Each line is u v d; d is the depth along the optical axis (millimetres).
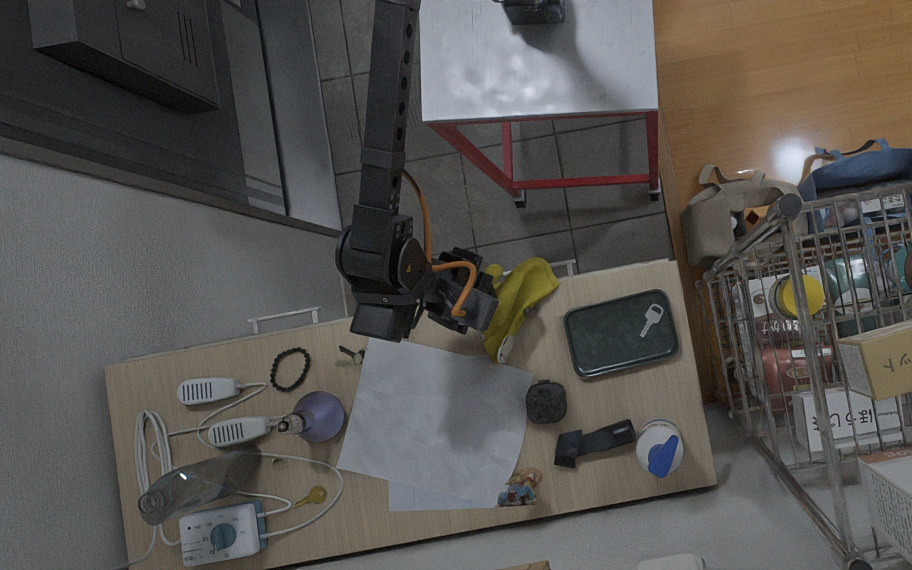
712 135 2030
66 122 1270
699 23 2052
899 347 521
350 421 1035
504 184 1744
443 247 2008
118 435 1034
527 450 1033
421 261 785
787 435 1354
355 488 1029
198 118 1664
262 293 1543
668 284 1050
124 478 1030
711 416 1779
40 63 1237
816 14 2054
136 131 1446
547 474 1031
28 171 1004
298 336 1044
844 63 2045
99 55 1290
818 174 1817
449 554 963
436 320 899
